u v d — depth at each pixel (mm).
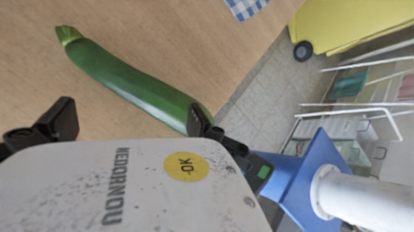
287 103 1707
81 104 201
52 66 191
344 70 2265
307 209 379
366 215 310
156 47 246
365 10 1257
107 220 50
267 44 353
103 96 212
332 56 2160
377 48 1891
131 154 78
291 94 1744
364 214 313
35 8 187
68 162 67
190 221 55
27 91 180
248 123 1459
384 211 289
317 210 380
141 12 239
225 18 307
